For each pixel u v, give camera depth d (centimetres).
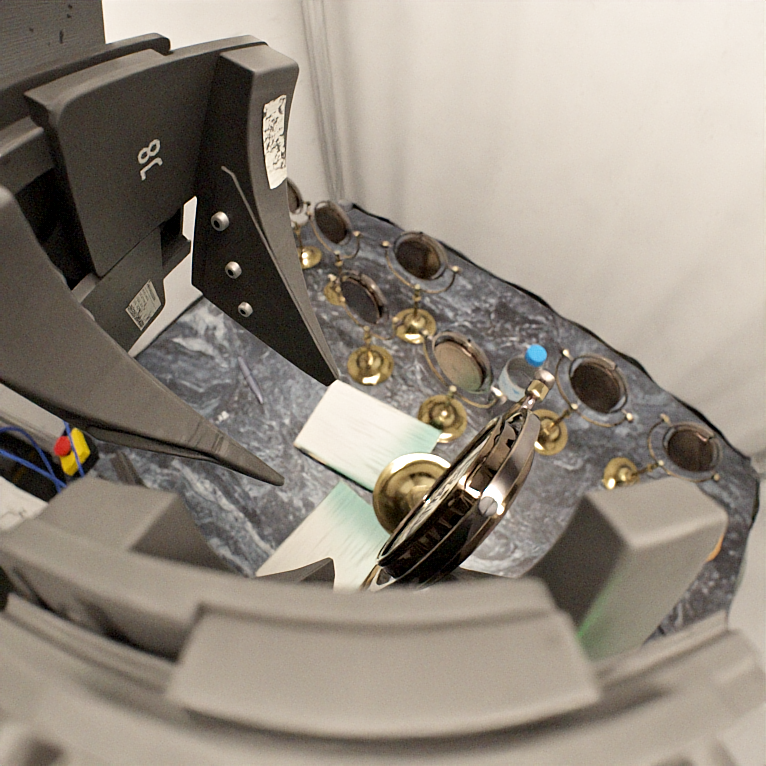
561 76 30.9
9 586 92.7
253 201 7.9
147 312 10.5
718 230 30.1
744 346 35.9
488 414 54.6
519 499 47.3
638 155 32.0
